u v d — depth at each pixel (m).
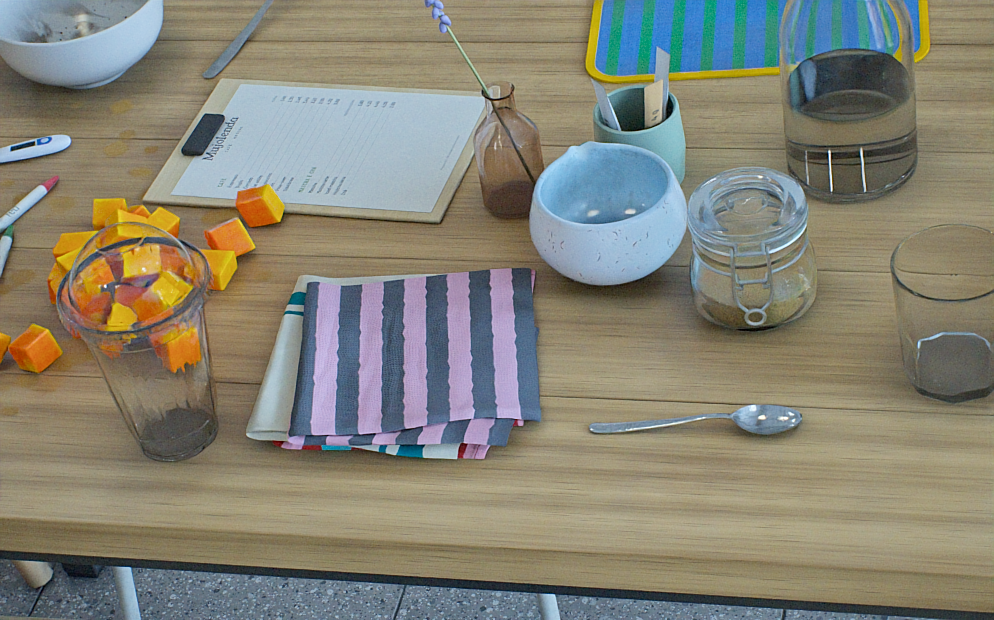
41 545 1.557
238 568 1.589
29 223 1.801
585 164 1.676
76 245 1.692
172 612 2.512
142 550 1.539
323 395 1.571
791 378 1.549
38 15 1.982
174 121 1.884
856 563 1.413
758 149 1.751
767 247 1.536
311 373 1.586
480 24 1.935
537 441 1.534
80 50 1.870
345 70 1.908
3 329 1.703
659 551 1.443
